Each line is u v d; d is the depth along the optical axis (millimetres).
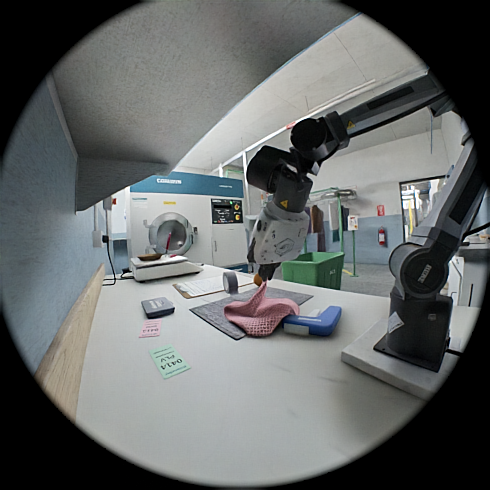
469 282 662
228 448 120
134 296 602
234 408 171
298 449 112
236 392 197
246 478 90
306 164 260
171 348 297
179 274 908
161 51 167
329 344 278
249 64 206
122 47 147
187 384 211
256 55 190
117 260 4100
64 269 272
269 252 329
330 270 1975
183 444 122
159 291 667
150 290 680
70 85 174
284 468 96
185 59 187
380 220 4172
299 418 148
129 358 258
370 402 145
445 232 148
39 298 156
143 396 181
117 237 4122
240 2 118
